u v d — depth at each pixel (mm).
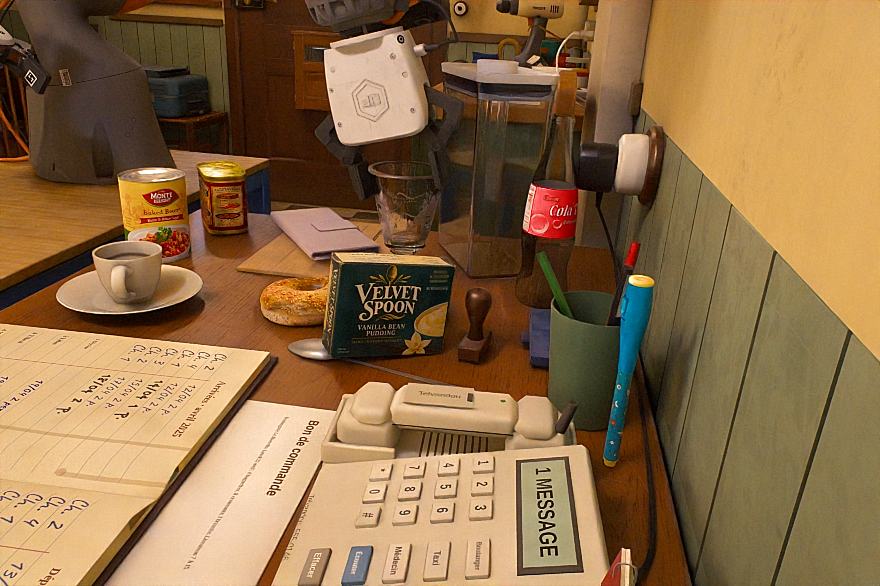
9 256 863
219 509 436
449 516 378
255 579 384
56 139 1206
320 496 418
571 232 741
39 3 1124
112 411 514
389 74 673
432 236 1005
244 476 468
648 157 713
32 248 894
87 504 418
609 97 977
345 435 458
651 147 710
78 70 1170
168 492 444
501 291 816
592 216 1043
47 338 619
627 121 985
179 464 461
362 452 448
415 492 403
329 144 746
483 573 335
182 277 763
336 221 953
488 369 633
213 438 502
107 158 1224
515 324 730
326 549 369
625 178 725
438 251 942
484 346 648
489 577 336
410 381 604
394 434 460
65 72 1171
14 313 688
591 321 574
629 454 519
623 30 943
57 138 1205
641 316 451
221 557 398
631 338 460
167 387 550
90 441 478
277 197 4001
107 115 1204
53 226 984
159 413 515
